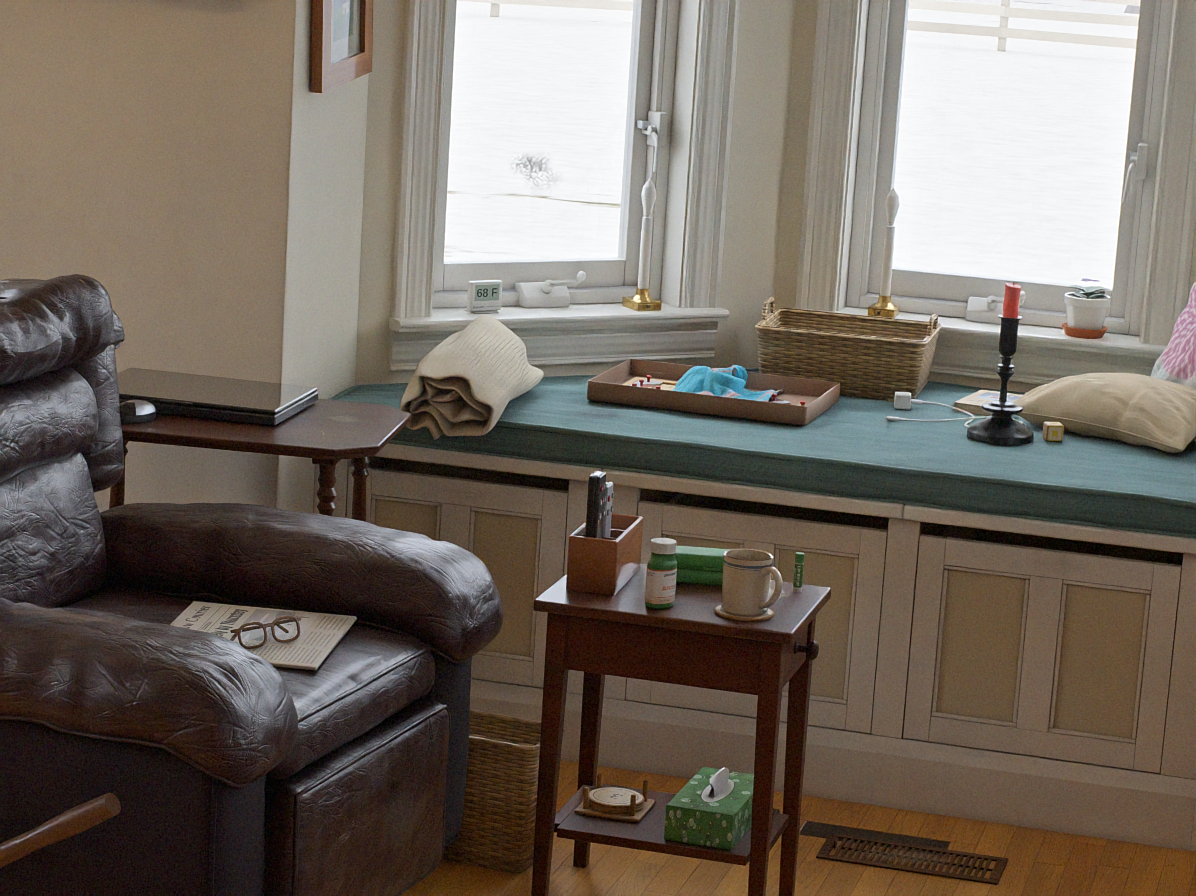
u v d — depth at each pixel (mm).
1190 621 5540
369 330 6134
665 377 6307
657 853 5414
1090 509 5532
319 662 4657
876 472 5631
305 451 5293
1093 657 5611
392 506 5942
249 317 5724
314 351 5890
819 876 5346
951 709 5705
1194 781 5591
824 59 6468
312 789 4473
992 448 5817
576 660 4965
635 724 5861
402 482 5919
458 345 5862
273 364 5728
